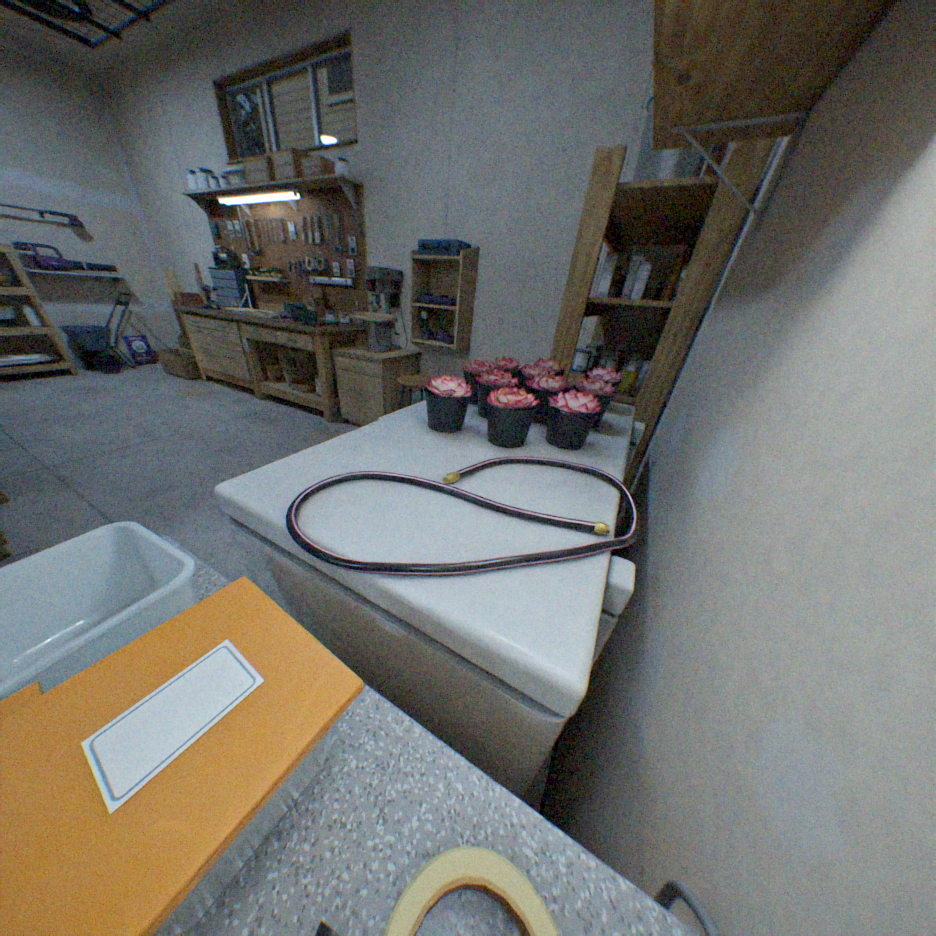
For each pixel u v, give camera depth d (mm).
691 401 794
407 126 2321
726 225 925
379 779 223
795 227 498
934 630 143
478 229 2366
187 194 3415
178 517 1786
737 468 401
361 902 178
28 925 116
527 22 1808
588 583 389
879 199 301
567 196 2034
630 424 945
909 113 302
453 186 2332
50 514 1735
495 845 200
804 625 214
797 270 432
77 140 3699
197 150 3397
